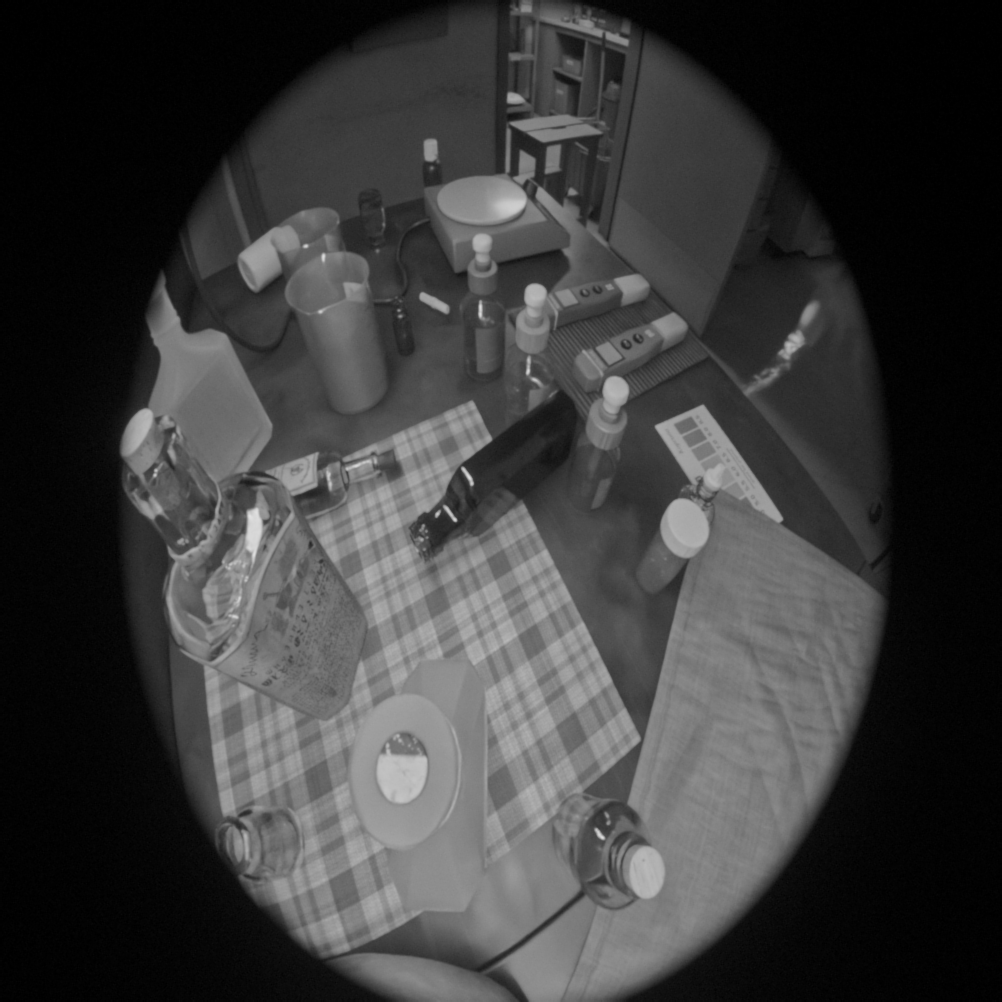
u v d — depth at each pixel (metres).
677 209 1.789
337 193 1.433
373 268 0.481
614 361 0.372
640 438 0.357
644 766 0.226
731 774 0.223
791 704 0.243
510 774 0.222
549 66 3.433
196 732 0.217
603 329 0.430
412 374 0.384
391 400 0.366
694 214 1.708
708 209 1.626
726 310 2.121
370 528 0.296
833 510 0.329
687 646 0.263
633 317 0.446
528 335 0.278
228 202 0.835
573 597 0.279
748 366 1.876
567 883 0.196
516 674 0.250
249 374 0.380
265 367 0.385
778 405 1.748
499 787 0.218
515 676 0.249
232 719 0.223
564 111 3.568
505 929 0.184
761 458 0.354
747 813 0.211
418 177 1.565
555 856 0.203
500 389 0.379
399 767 0.082
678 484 0.333
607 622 0.271
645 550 0.300
